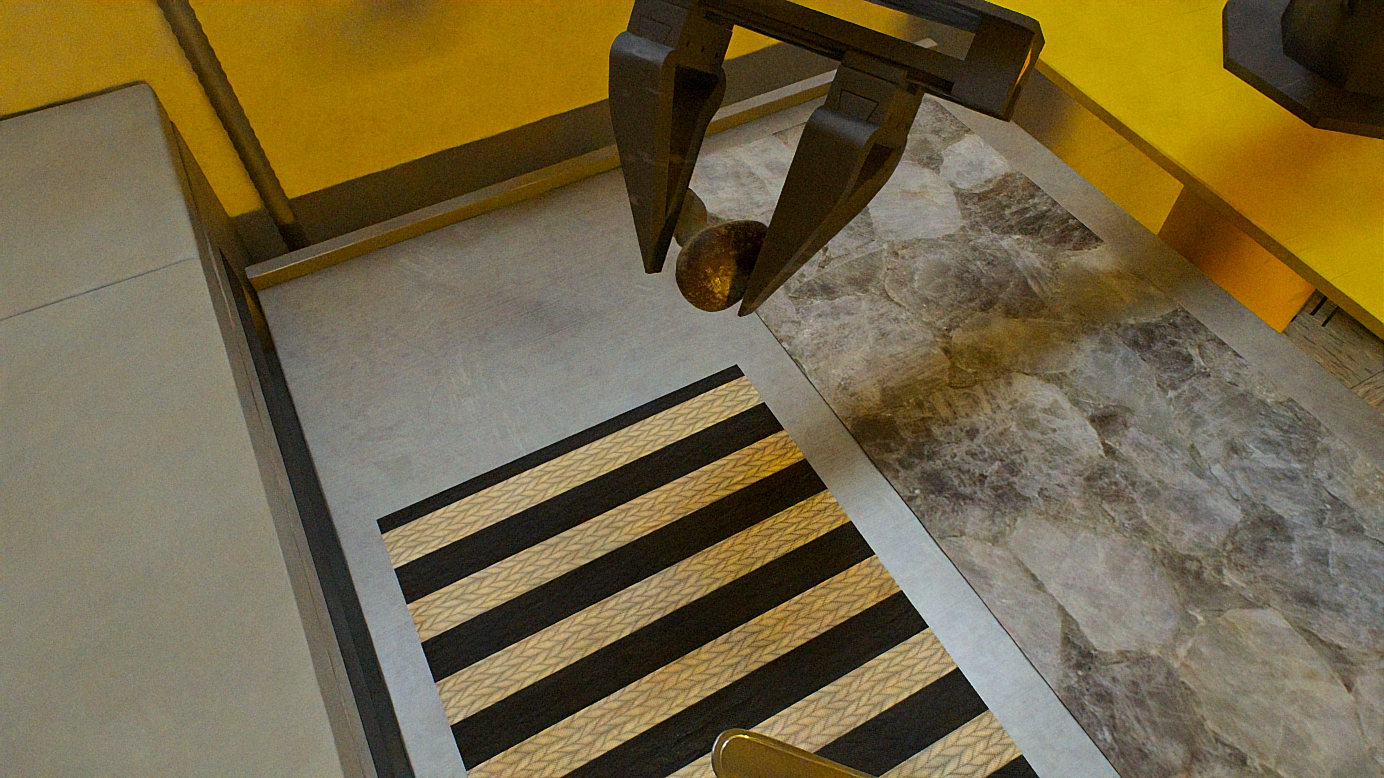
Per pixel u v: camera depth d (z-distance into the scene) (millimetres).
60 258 446
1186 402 508
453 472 486
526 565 449
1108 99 655
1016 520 463
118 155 496
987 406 508
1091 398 511
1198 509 466
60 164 491
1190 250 803
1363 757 391
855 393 514
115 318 421
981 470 482
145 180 482
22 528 353
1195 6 730
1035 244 588
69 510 358
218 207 597
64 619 330
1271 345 535
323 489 480
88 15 510
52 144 502
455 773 391
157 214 466
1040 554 451
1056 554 451
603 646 423
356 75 610
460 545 456
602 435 497
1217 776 386
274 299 566
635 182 302
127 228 459
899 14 815
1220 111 644
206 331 416
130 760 299
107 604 333
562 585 442
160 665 319
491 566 449
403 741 400
